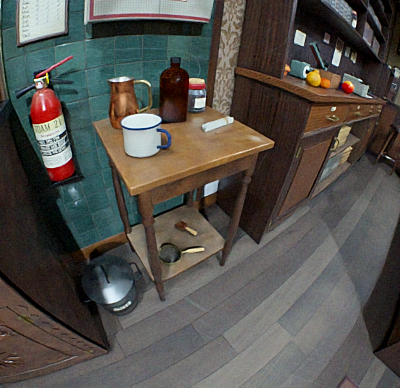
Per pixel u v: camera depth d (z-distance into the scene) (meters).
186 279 1.021
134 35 0.577
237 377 0.649
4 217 0.306
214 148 0.558
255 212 1.164
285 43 0.666
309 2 0.693
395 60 2.403
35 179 0.628
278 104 0.815
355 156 1.938
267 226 1.139
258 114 0.923
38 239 0.501
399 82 2.345
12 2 0.241
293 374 0.646
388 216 1.543
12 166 0.432
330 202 1.618
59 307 0.420
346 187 1.828
